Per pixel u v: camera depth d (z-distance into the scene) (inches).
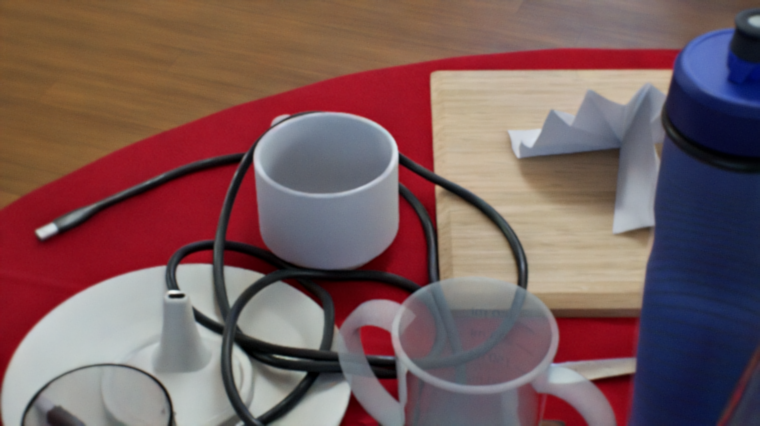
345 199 33.27
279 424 31.08
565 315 33.85
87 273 35.20
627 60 42.19
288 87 94.55
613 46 98.04
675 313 27.09
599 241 35.24
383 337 33.42
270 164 35.50
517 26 100.07
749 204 25.03
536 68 41.89
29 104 93.33
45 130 91.11
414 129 39.67
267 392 31.81
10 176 87.49
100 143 90.00
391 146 34.62
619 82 40.50
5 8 102.54
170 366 31.86
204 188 37.73
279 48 98.15
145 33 99.78
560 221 35.83
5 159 88.81
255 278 34.07
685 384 27.94
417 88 41.15
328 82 41.45
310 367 31.51
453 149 38.15
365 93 40.97
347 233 33.90
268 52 97.78
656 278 27.34
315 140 36.07
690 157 25.07
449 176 37.26
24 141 90.23
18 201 37.41
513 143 38.10
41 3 103.01
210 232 36.36
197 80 95.27
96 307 33.55
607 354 32.93
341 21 100.74
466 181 37.10
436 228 36.42
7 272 35.22
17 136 90.65
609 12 101.41
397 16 101.19
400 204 37.16
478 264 34.62
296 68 96.26
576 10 101.64
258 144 34.74
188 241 36.10
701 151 24.73
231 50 98.01
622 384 32.20
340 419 30.58
